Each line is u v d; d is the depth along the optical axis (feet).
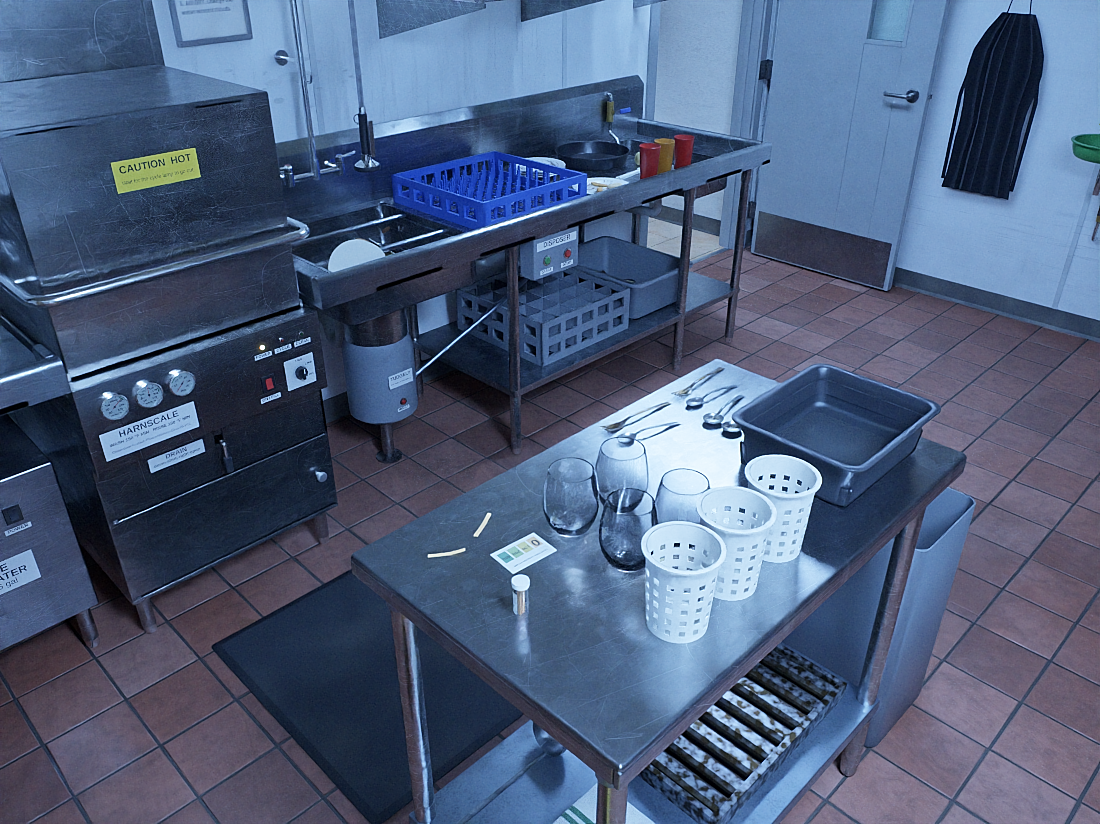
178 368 7.288
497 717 7.452
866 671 6.388
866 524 4.870
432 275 9.291
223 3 8.899
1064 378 12.695
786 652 6.800
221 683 7.837
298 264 8.859
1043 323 14.228
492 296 11.851
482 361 11.230
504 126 11.798
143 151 6.662
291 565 9.220
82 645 8.237
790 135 15.712
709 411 5.957
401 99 10.797
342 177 10.337
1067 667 7.933
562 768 6.065
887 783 6.898
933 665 7.960
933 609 6.872
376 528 9.747
